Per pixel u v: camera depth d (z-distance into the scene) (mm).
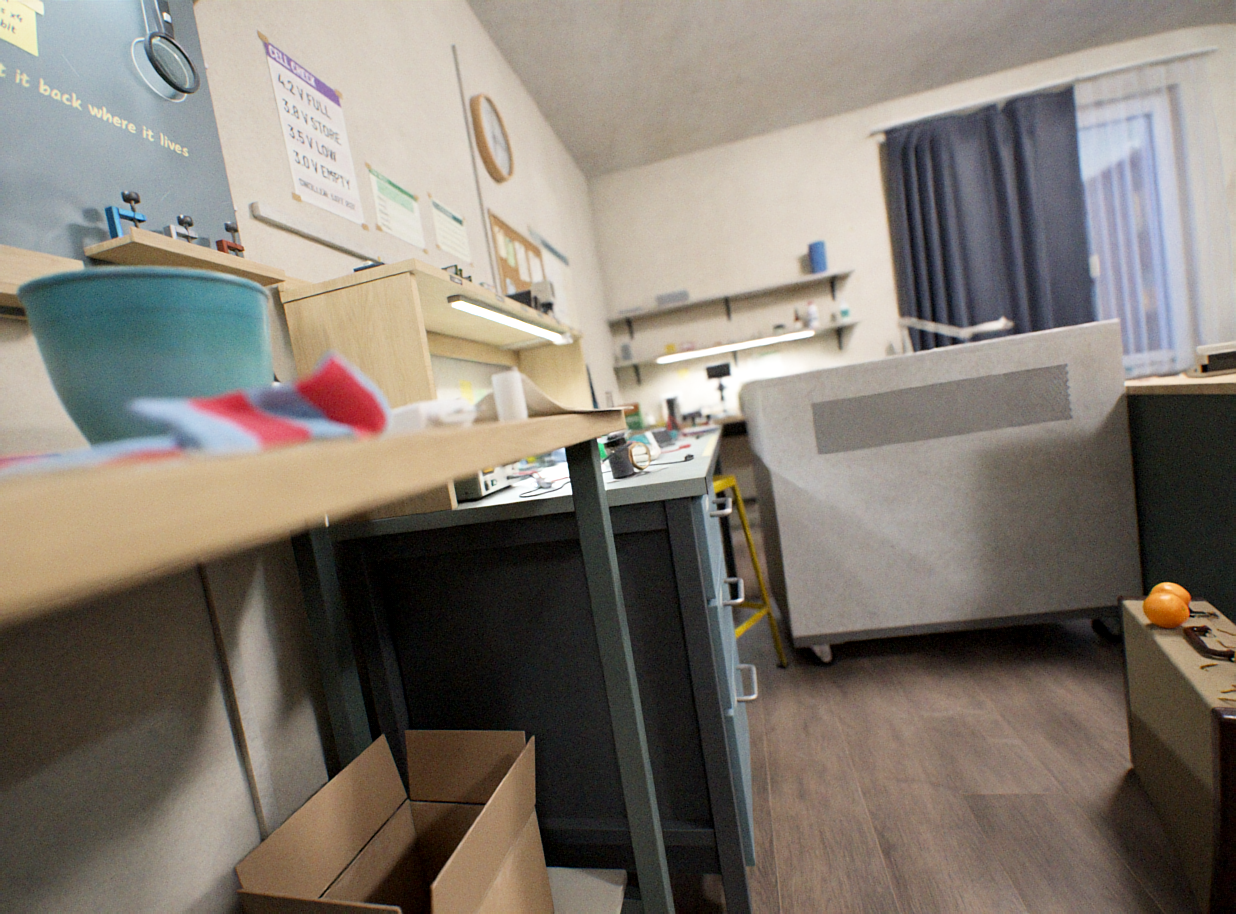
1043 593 1574
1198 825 804
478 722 1011
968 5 2592
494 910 670
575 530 901
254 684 832
